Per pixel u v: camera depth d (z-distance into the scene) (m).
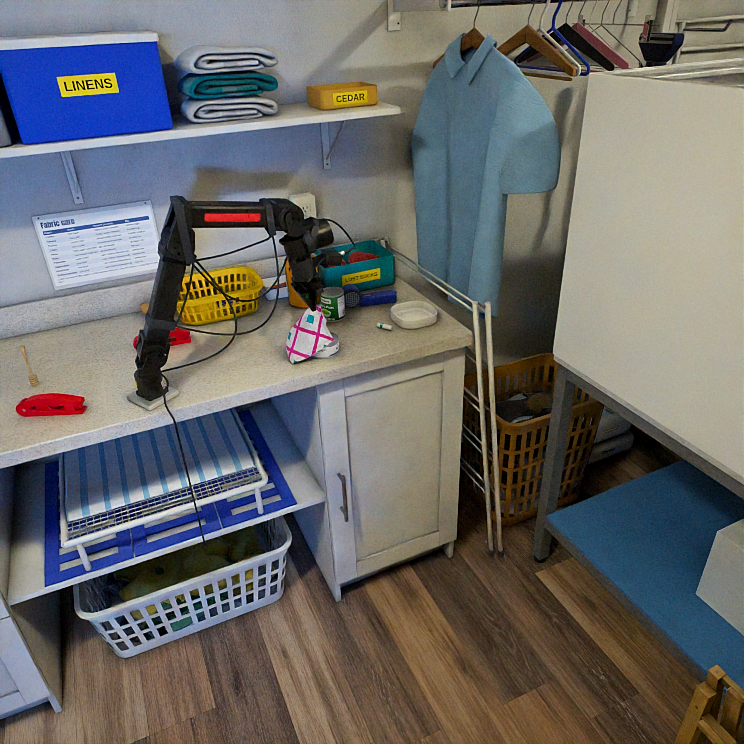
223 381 1.517
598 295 1.544
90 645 1.947
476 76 1.637
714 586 1.682
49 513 1.782
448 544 2.170
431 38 1.896
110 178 1.705
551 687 1.775
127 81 1.394
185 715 1.743
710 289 1.252
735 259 1.187
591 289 1.561
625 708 1.715
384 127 1.964
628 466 2.589
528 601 2.030
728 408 1.284
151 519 1.601
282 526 1.995
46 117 1.362
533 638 1.912
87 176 1.679
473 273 1.782
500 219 1.675
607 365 1.577
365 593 2.081
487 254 1.725
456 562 2.181
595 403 2.130
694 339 1.318
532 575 2.120
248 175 1.856
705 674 1.560
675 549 1.896
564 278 1.642
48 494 1.853
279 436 2.069
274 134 1.833
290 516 2.407
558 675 1.806
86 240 1.747
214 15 1.630
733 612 1.645
